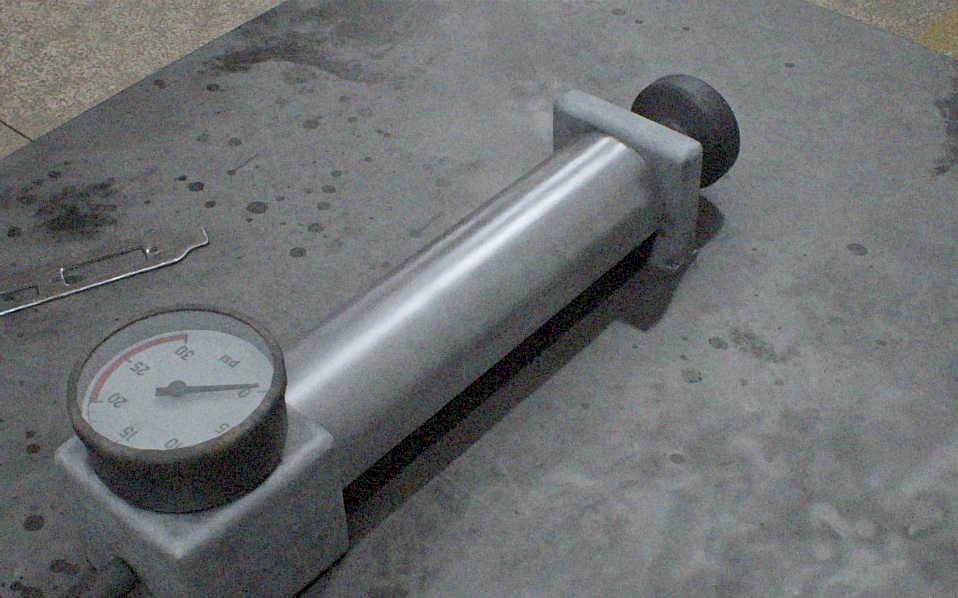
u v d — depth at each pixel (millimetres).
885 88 500
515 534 351
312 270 432
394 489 364
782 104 494
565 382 391
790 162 467
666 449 371
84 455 316
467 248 373
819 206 448
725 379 390
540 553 346
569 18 543
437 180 465
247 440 293
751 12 544
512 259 374
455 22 544
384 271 430
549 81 509
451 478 366
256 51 533
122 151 485
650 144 402
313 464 317
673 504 356
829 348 398
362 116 495
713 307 413
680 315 411
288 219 452
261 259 437
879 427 373
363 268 432
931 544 342
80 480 312
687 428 376
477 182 463
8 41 2343
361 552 348
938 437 370
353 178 467
